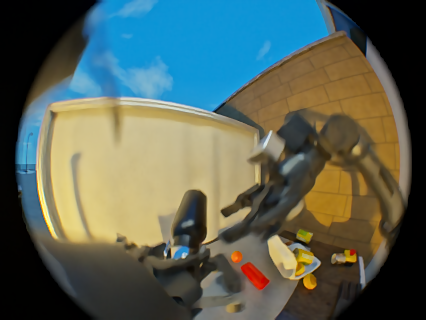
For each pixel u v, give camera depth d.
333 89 0.328
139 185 0.361
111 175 0.286
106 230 0.235
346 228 0.251
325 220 0.435
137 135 0.357
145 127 0.377
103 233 0.223
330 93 0.364
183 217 0.149
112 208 0.274
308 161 0.110
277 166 0.129
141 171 0.369
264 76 0.917
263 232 0.072
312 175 0.100
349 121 0.056
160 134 0.416
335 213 0.374
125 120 0.319
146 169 0.382
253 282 0.210
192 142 0.513
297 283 0.141
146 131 0.380
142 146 0.372
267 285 0.189
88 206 0.204
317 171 0.104
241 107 1.356
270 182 0.156
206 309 0.117
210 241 0.541
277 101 0.848
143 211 0.361
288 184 0.108
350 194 0.292
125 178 0.326
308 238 0.335
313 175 0.099
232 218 0.670
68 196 0.139
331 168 0.455
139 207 0.352
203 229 0.143
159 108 0.376
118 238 0.205
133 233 0.316
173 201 0.443
